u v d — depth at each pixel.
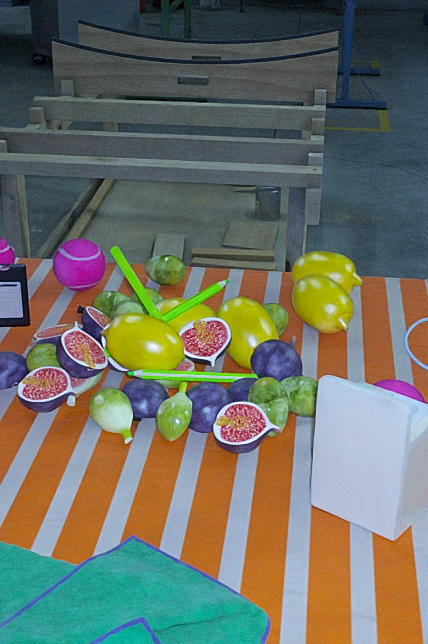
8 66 6.388
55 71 3.327
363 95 5.758
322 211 3.940
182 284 1.292
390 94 5.789
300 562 0.795
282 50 3.574
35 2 6.234
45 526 0.834
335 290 1.139
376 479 0.805
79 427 0.975
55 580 0.766
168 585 0.757
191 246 3.097
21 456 0.928
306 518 0.847
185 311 1.088
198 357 1.037
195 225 3.267
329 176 4.354
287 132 5.007
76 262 1.227
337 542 0.819
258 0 8.813
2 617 0.729
